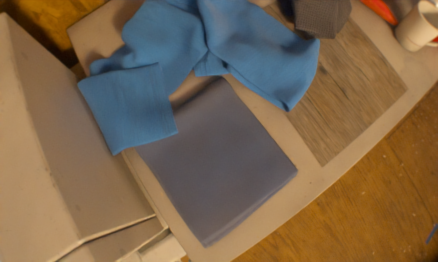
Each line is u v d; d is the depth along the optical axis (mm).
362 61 442
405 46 445
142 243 290
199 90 427
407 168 1286
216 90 411
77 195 213
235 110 411
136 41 410
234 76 410
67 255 175
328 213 1237
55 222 178
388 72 438
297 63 407
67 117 293
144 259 423
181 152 398
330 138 407
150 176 395
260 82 412
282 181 385
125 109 387
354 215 1231
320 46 448
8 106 202
